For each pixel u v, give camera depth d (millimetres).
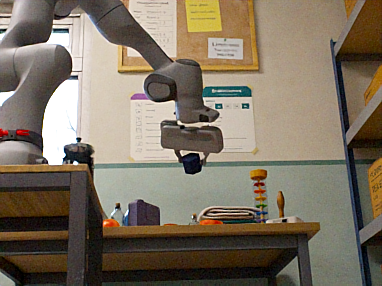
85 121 2642
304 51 2638
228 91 2547
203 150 1838
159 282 2250
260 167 2433
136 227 1688
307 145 2478
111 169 2400
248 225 1705
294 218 1741
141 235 1694
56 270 2147
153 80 1784
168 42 2609
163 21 2646
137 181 2387
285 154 2459
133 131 2461
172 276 2187
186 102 1785
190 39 2620
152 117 2487
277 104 2539
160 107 2505
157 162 2420
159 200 2364
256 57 2596
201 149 1840
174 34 2625
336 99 2560
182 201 2367
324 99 2558
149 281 2249
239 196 2385
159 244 1711
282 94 2557
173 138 1867
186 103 1785
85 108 2665
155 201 2361
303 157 2458
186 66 1754
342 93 2547
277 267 2059
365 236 2227
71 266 1195
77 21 2841
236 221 2051
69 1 1721
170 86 1771
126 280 2174
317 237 2341
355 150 2480
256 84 2568
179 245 1713
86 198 1248
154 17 2651
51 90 1520
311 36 2667
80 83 2714
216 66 2570
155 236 1711
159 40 2610
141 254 1938
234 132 2481
